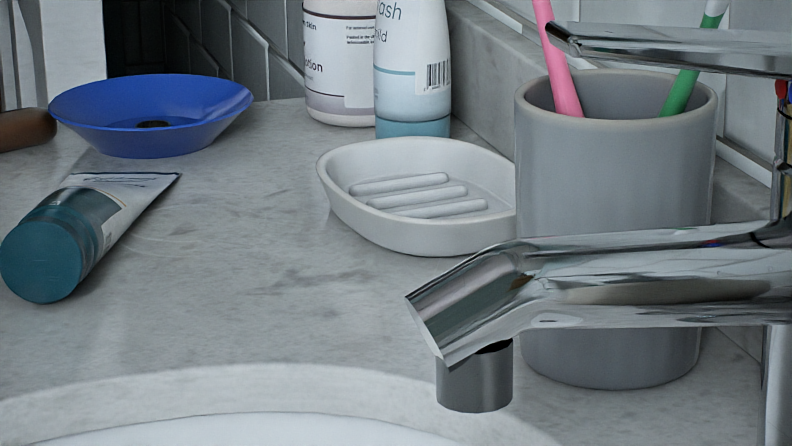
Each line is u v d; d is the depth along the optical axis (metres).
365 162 0.875
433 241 0.774
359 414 0.682
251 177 0.898
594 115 0.684
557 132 0.623
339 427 0.690
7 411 0.656
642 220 0.627
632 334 0.643
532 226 0.646
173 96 0.996
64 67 1.156
